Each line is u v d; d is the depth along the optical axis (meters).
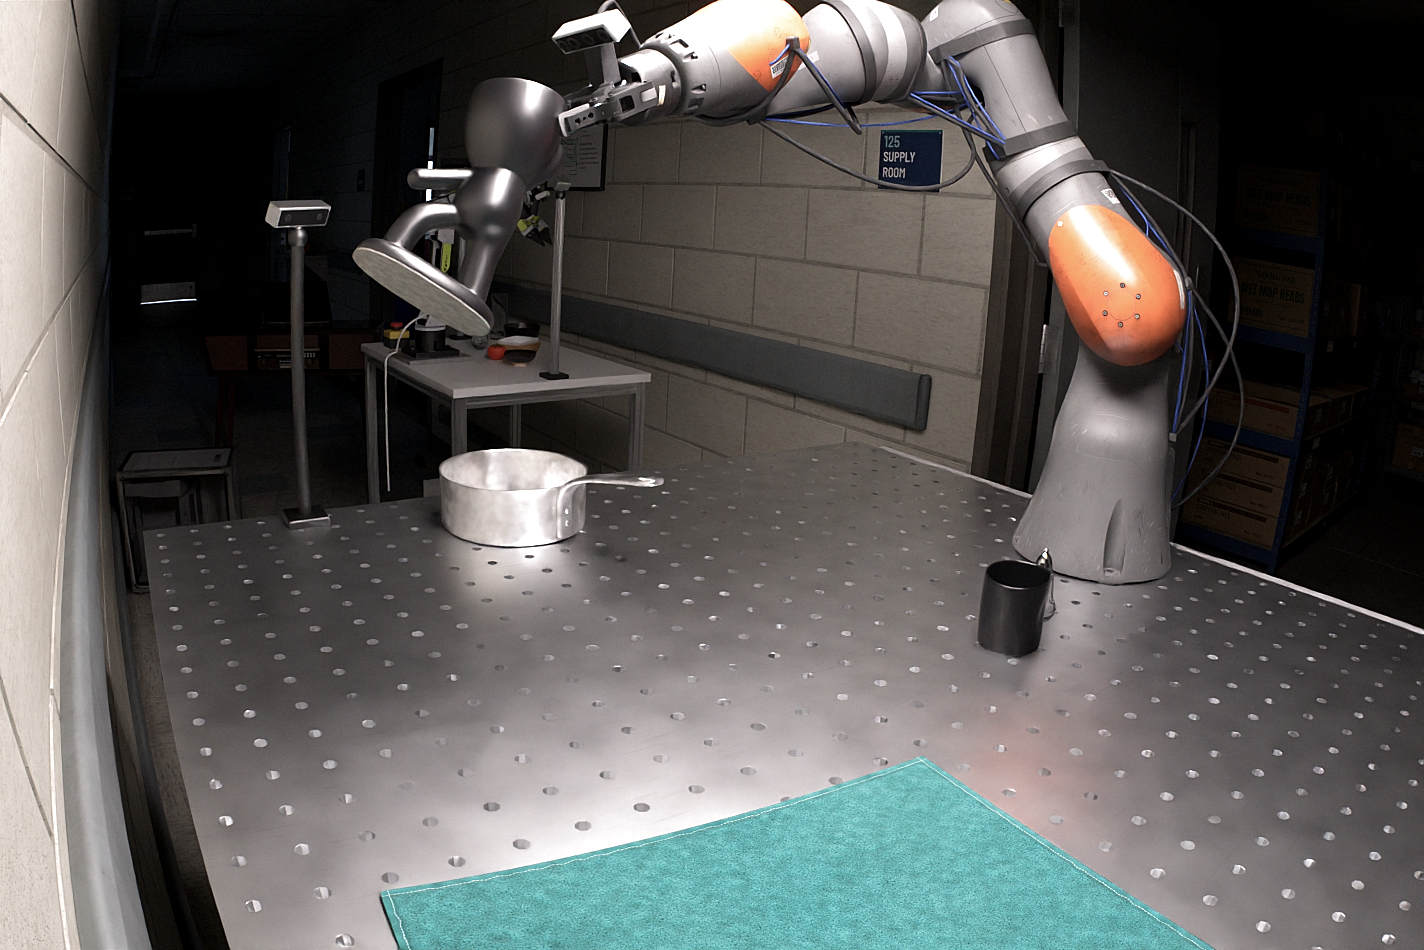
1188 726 0.765
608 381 2.572
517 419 3.334
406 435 5.262
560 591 1.044
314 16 5.576
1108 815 0.638
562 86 3.460
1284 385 4.398
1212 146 2.394
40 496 0.652
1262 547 3.631
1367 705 0.764
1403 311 5.182
